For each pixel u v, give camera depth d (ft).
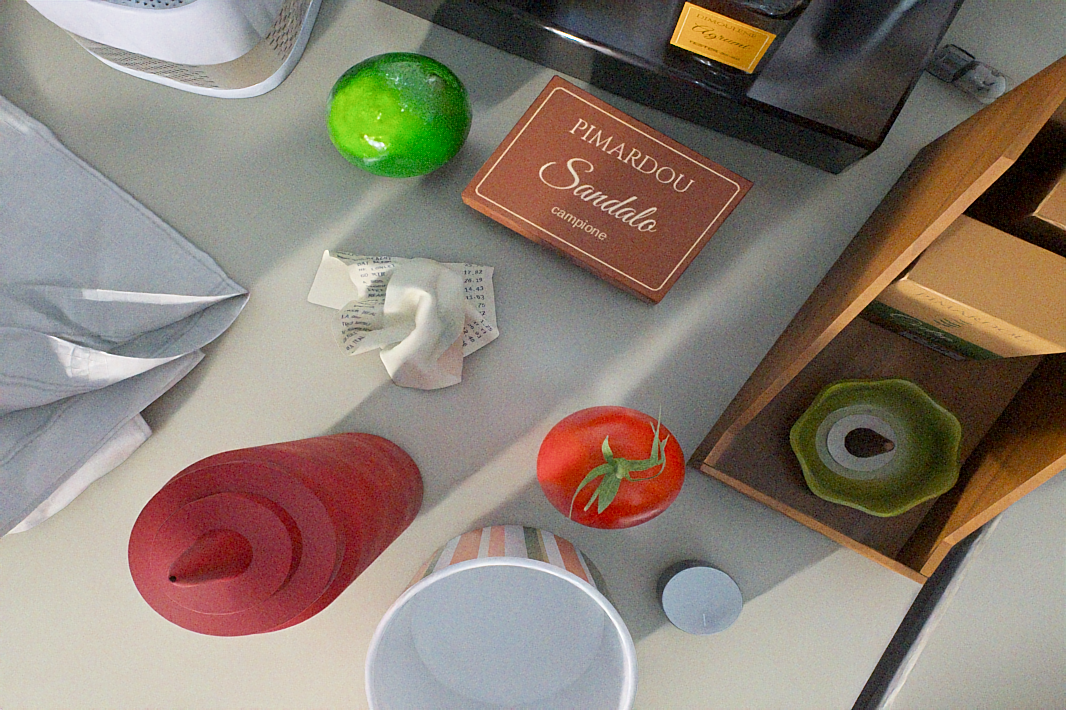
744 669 1.380
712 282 1.401
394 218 1.404
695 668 1.380
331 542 0.836
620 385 1.395
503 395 1.394
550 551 1.185
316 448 0.991
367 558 0.946
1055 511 1.389
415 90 1.237
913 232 1.100
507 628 1.355
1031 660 1.381
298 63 1.412
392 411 1.393
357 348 1.342
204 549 0.749
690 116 1.380
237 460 0.884
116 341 1.339
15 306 1.367
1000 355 1.250
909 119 1.409
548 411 1.394
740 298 1.400
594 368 1.396
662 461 1.145
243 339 1.397
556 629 1.355
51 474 1.323
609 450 1.108
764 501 1.284
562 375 1.396
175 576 0.737
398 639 1.229
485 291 1.387
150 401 1.359
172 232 1.397
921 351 1.381
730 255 1.402
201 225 1.403
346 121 1.261
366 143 1.263
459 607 1.356
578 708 1.223
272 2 1.251
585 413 1.205
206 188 1.406
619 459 1.140
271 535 0.806
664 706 1.378
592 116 1.279
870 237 1.295
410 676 1.243
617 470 1.102
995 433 1.352
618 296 1.400
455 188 1.406
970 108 1.410
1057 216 1.117
